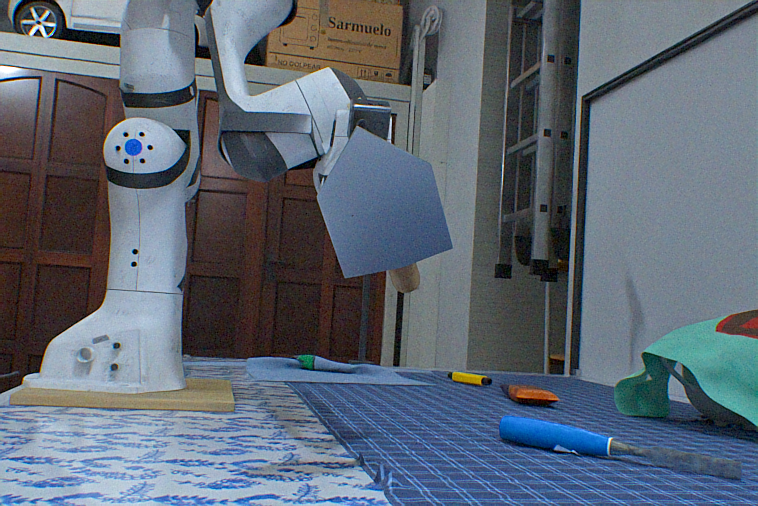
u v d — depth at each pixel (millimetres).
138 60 1070
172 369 1064
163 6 1081
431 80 4064
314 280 3806
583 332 2111
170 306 1069
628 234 1920
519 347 3229
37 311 3520
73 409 922
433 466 711
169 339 1065
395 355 3878
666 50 1782
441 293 3609
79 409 925
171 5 1085
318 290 3818
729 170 1555
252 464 673
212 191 3726
